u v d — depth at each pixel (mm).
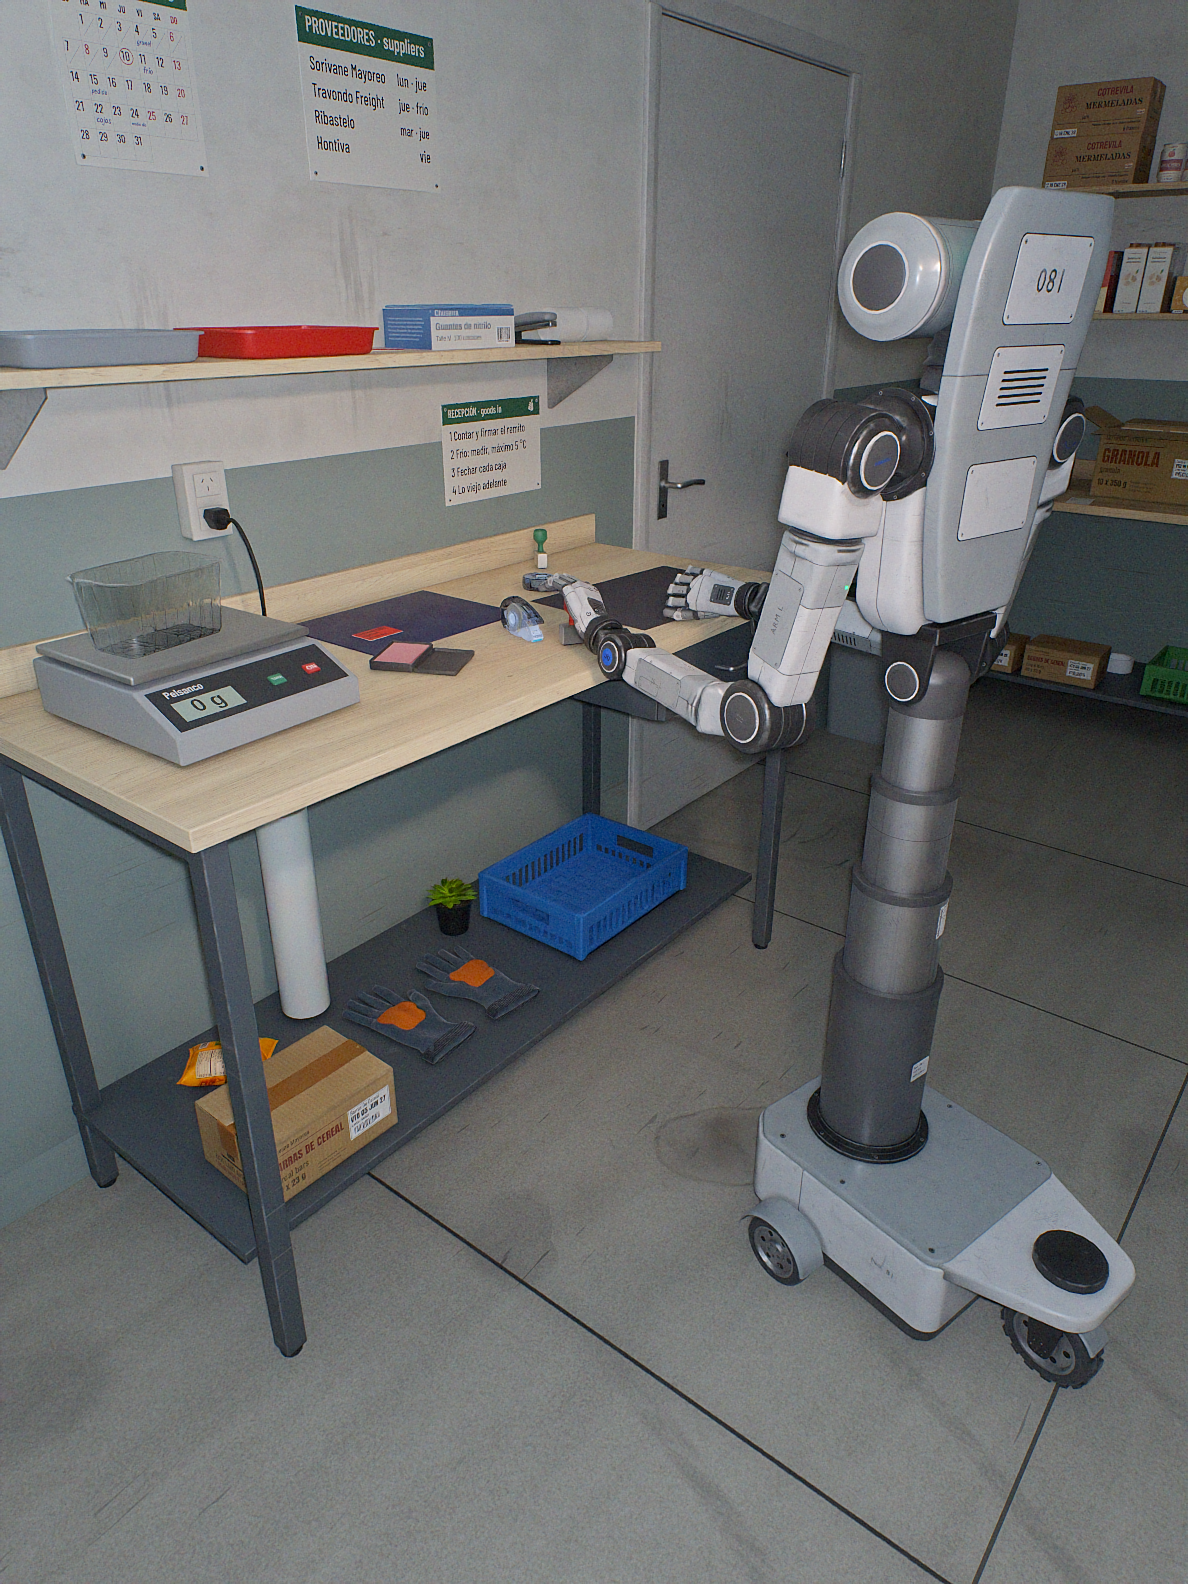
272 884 1926
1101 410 3768
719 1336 1640
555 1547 1364
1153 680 3858
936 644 1336
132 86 1508
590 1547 1364
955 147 3595
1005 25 3648
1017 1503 1415
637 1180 1930
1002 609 1568
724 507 3052
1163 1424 1515
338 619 1954
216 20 1579
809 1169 1664
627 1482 1438
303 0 1675
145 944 1904
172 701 1354
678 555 2930
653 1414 1526
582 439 2479
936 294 1181
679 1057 2242
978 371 1169
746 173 2712
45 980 1720
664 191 2480
